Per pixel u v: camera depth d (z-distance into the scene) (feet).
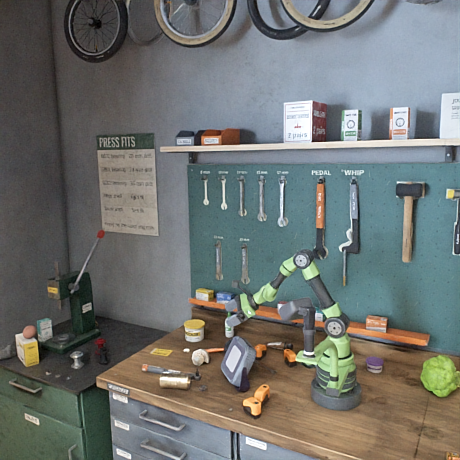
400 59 5.745
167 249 8.094
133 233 8.420
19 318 8.486
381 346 6.315
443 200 5.667
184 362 6.341
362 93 6.037
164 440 5.627
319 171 6.402
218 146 6.353
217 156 7.291
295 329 6.941
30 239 8.588
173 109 7.582
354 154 6.206
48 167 8.839
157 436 5.677
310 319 4.006
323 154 6.419
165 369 6.007
